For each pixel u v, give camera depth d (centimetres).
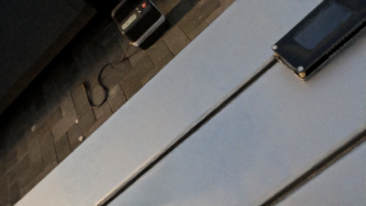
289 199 15.8
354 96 15.9
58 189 26.6
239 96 19.9
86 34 173.7
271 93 18.7
